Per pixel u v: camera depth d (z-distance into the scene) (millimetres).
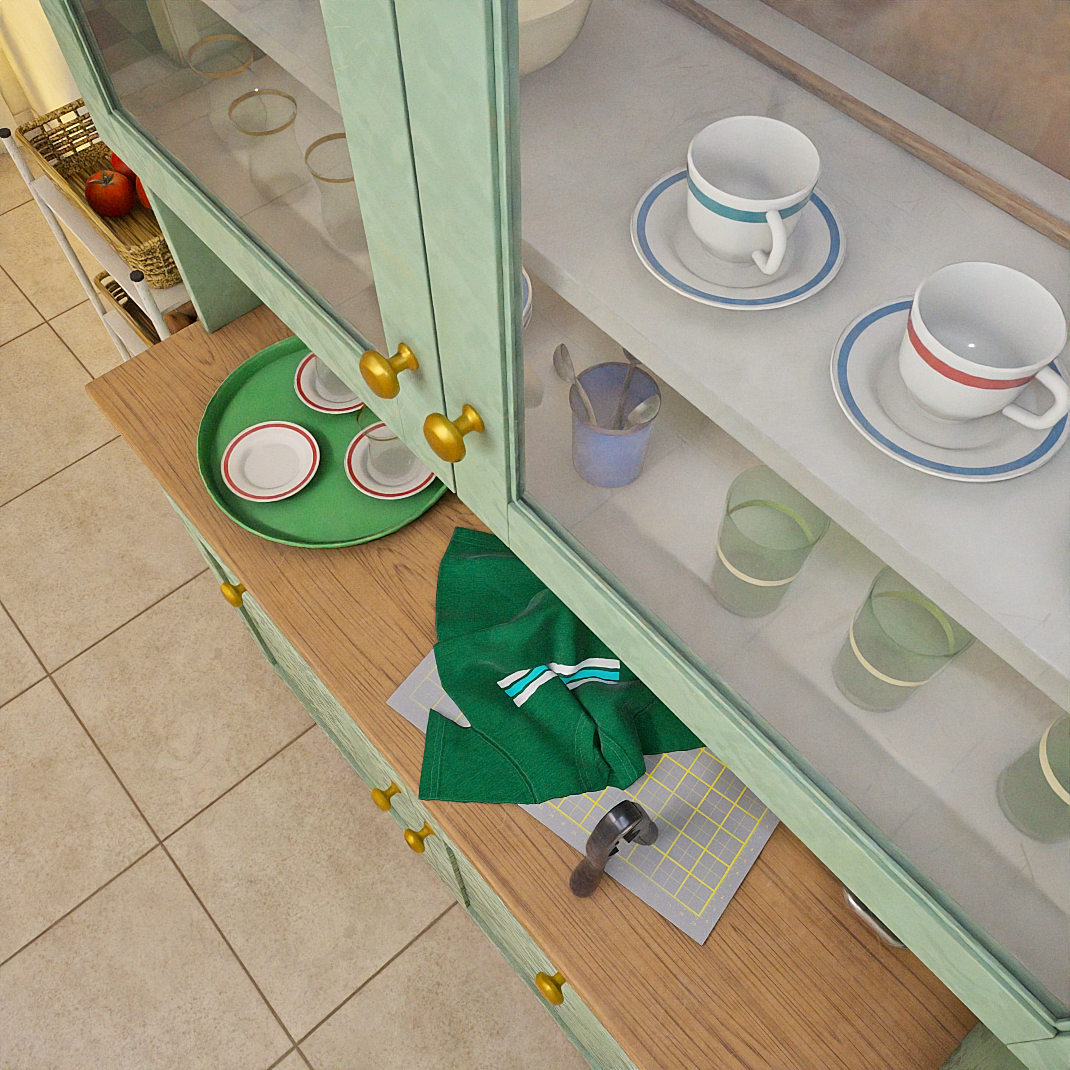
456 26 376
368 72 452
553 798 879
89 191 1437
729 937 827
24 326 2336
